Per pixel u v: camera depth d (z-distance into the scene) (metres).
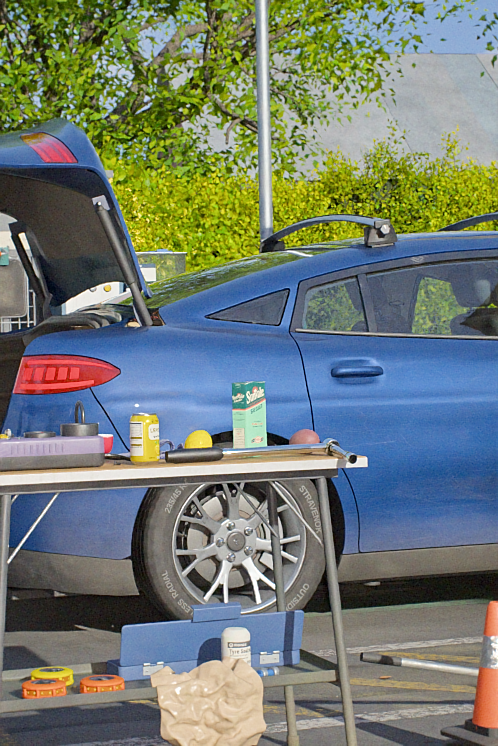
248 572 6.117
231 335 6.158
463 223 7.639
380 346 6.322
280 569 4.452
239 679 4.019
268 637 4.287
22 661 5.774
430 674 5.405
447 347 6.410
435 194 16.101
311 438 4.173
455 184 16.167
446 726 4.696
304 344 6.219
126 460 4.031
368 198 15.851
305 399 6.126
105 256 6.690
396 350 6.327
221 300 6.275
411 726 4.705
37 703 3.890
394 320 7.459
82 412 4.025
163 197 14.922
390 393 6.250
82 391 5.912
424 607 6.698
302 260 6.478
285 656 4.320
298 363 6.162
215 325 6.215
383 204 15.861
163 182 15.489
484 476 6.379
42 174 6.073
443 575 6.442
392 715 4.839
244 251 15.306
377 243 6.568
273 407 6.074
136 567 6.080
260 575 6.125
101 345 5.978
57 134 6.247
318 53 16.469
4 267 10.145
